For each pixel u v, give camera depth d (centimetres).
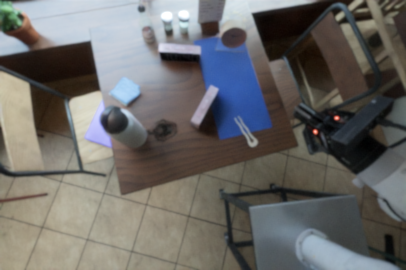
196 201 146.0
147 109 80.7
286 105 116.4
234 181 150.6
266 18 140.0
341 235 73.3
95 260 134.4
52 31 97.5
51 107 153.0
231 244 121.7
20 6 99.1
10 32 84.8
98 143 105.3
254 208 73.2
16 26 88.5
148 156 77.0
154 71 84.2
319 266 61.1
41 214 137.9
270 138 81.5
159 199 144.7
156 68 84.5
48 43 96.1
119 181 74.5
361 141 38.0
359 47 115.0
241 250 141.4
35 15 98.6
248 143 80.5
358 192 155.0
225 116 82.1
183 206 144.8
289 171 154.8
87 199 141.6
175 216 143.1
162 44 79.2
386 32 90.9
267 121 82.8
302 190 107.3
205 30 87.9
